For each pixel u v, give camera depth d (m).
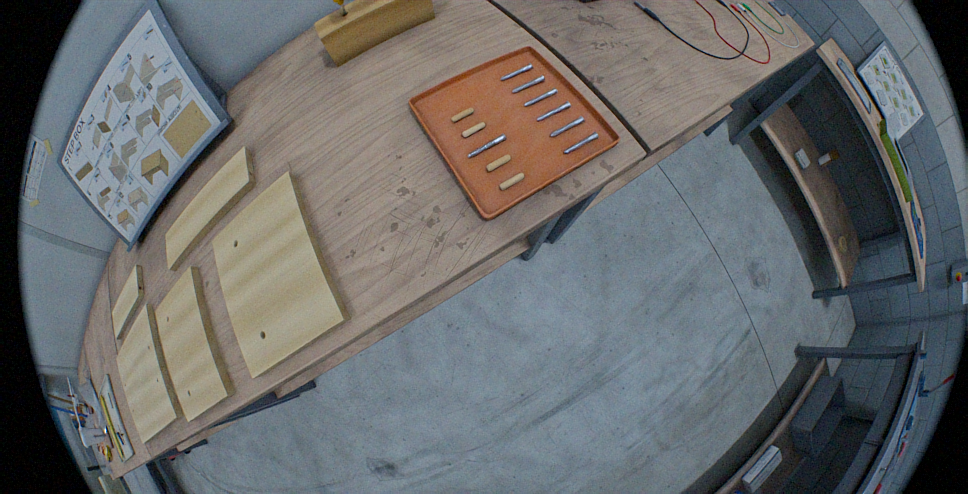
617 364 1.091
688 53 0.391
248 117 0.374
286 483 0.925
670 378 1.064
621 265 1.186
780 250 1.180
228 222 0.328
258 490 0.887
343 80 0.377
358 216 0.325
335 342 0.291
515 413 1.055
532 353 1.112
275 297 0.285
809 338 1.045
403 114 0.356
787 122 1.071
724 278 1.158
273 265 0.294
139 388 0.232
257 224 0.307
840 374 0.895
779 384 1.002
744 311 1.116
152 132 0.247
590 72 0.371
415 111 0.338
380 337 0.864
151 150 0.262
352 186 0.334
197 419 0.251
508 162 0.333
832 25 0.492
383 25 0.365
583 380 1.080
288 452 0.978
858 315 0.984
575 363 1.098
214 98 0.307
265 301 0.284
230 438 0.963
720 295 1.140
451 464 0.999
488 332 1.134
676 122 0.352
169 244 0.304
